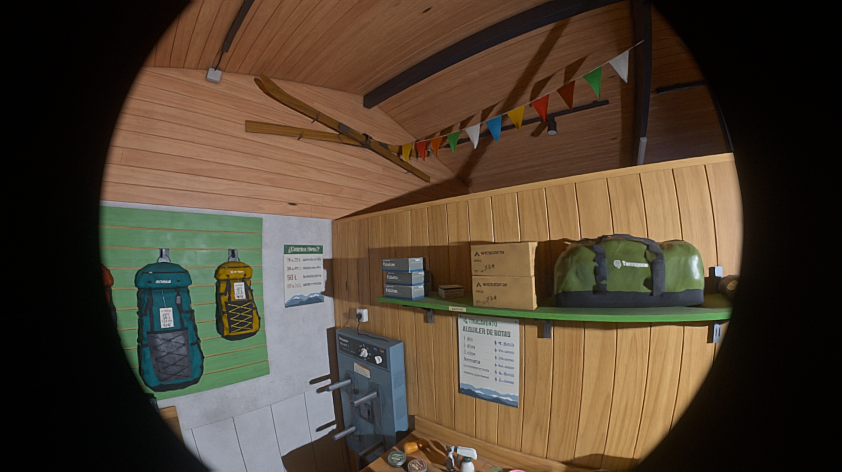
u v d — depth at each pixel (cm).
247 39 108.9
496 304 82.8
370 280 158.1
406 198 263.9
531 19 129.4
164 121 102.5
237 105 136.4
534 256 80.4
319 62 154.2
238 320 115.5
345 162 204.7
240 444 112.2
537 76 182.0
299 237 167.2
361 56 160.1
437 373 123.3
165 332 82.7
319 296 174.2
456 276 120.3
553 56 161.3
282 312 151.3
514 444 94.7
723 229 56.8
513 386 98.3
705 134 181.7
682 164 65.9
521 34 140.8
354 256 169.3
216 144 126.5
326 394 166.4
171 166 106.4
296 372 151.9
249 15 92.8
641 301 56.4
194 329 97.1
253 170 144.7
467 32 152.6
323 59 152.0
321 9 105.7
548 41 150.8
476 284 88.0
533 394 93.1
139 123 91.6
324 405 163.3
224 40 102.3
